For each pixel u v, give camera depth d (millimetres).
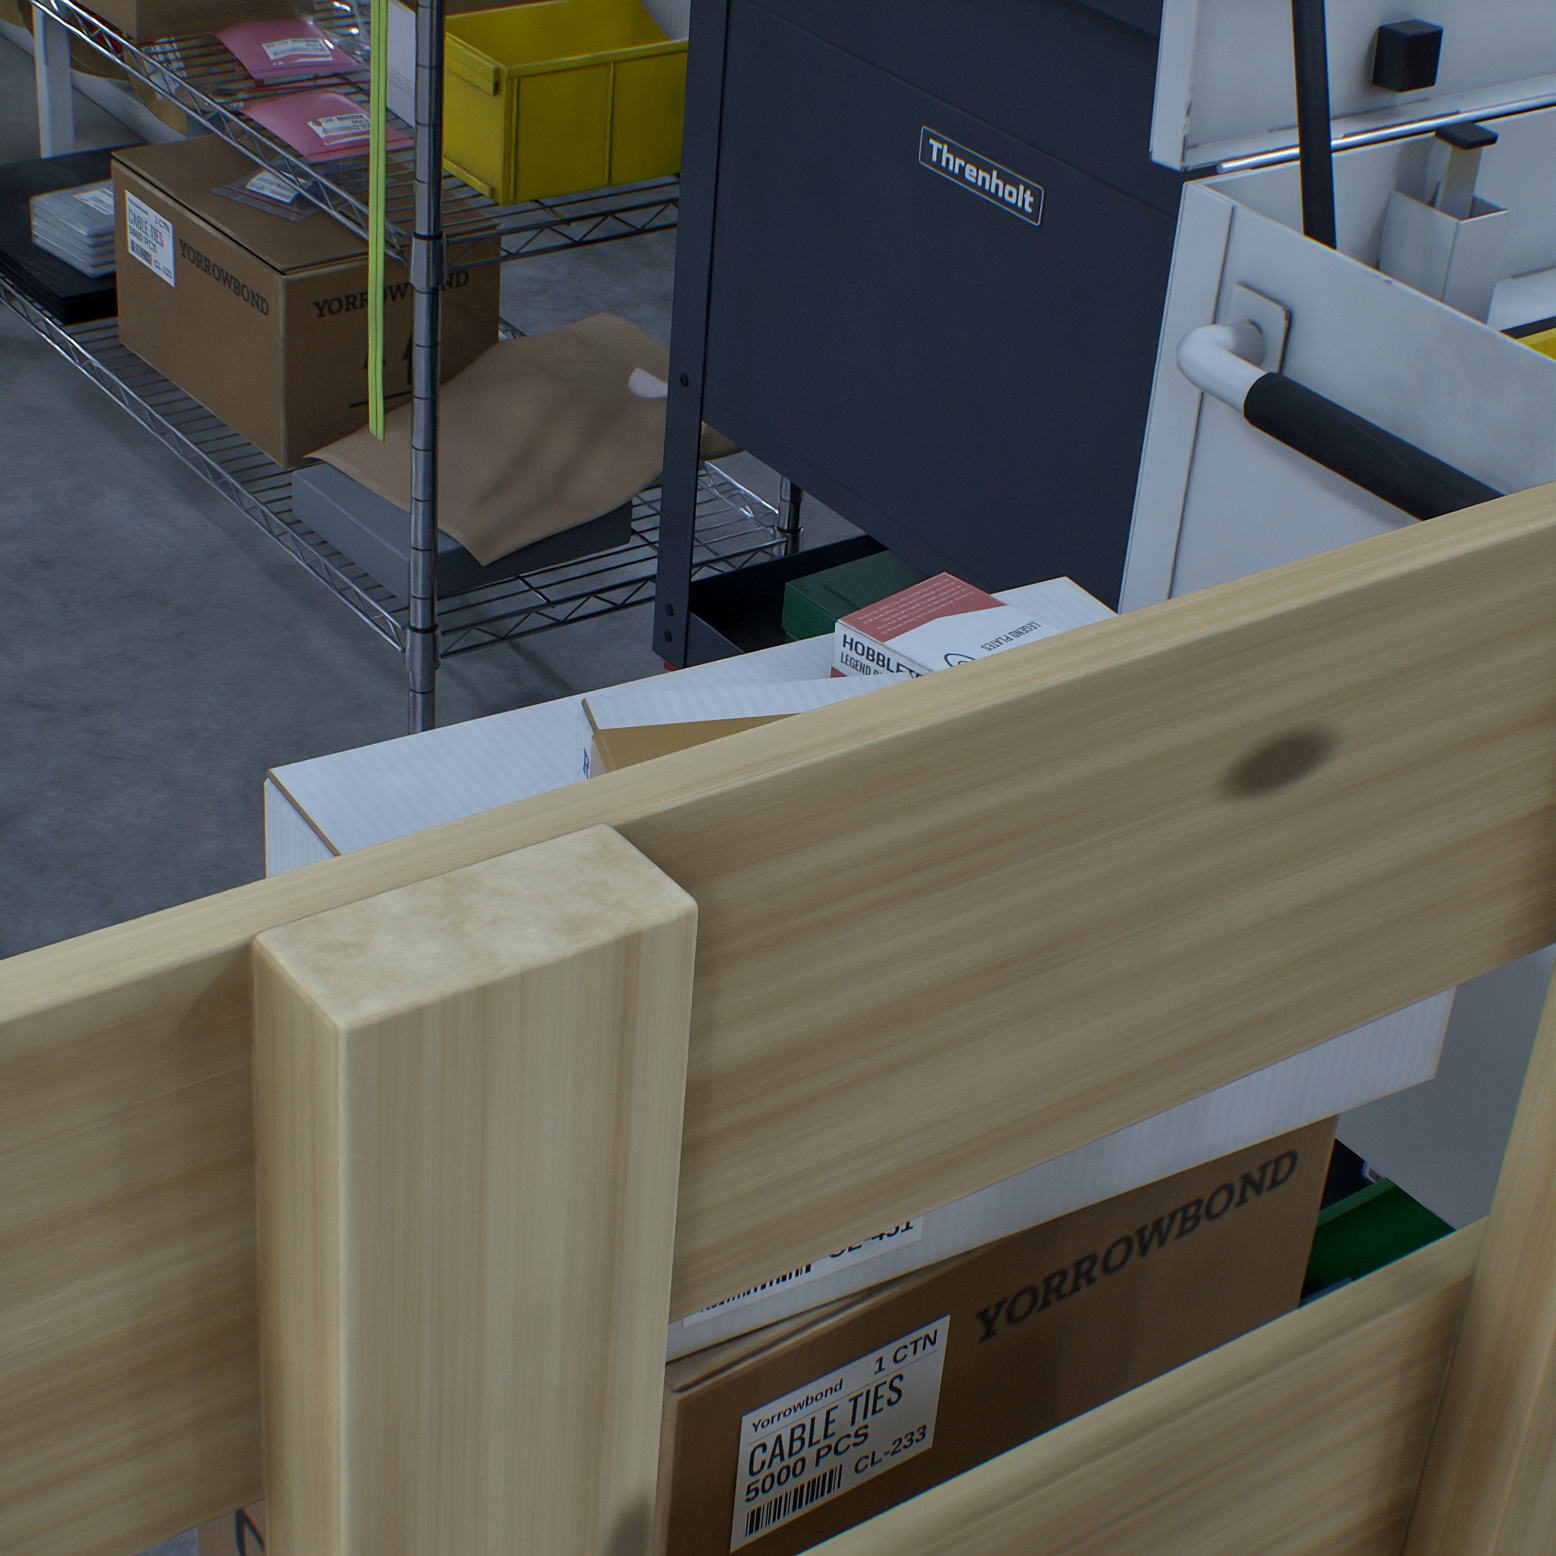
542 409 3012
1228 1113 1173
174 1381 670
